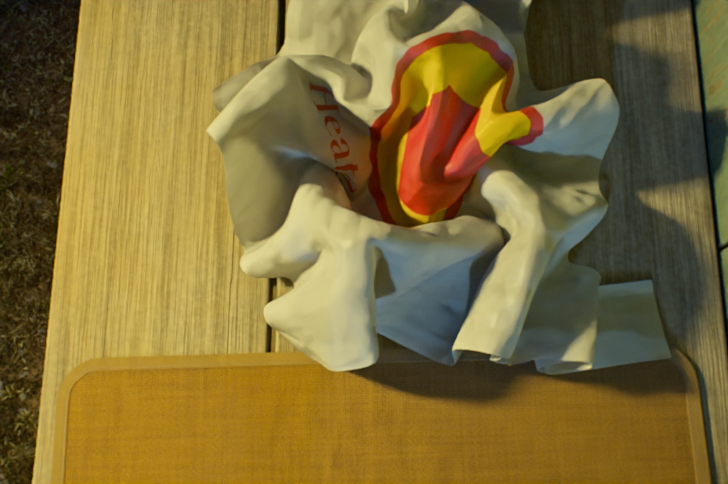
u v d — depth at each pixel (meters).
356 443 0.440
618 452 0.438
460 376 0.448
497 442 0.440
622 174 0.480
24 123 1.412
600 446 0.439
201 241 0.471
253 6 0.508
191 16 0.506
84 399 0.446
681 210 0.474
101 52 0.500
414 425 0.442
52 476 0.436
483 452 0.438
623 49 0.500
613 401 0.445
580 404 0.444
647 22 0.504
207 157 0.483
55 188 1.380
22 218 1.368
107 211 0.475
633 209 0.474
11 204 1.375
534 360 0.450
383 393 0.446
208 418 0.443
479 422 0.442
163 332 0.458
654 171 0.480
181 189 0.478
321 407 0.444
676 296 0.462
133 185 0.479
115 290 0.464
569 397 0.445
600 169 0.481
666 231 0.471
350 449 0.439
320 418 0.443
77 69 0.498
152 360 0.451
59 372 0.452
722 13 0.470
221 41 0.502
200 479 0.435
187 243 0.470
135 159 0.483
